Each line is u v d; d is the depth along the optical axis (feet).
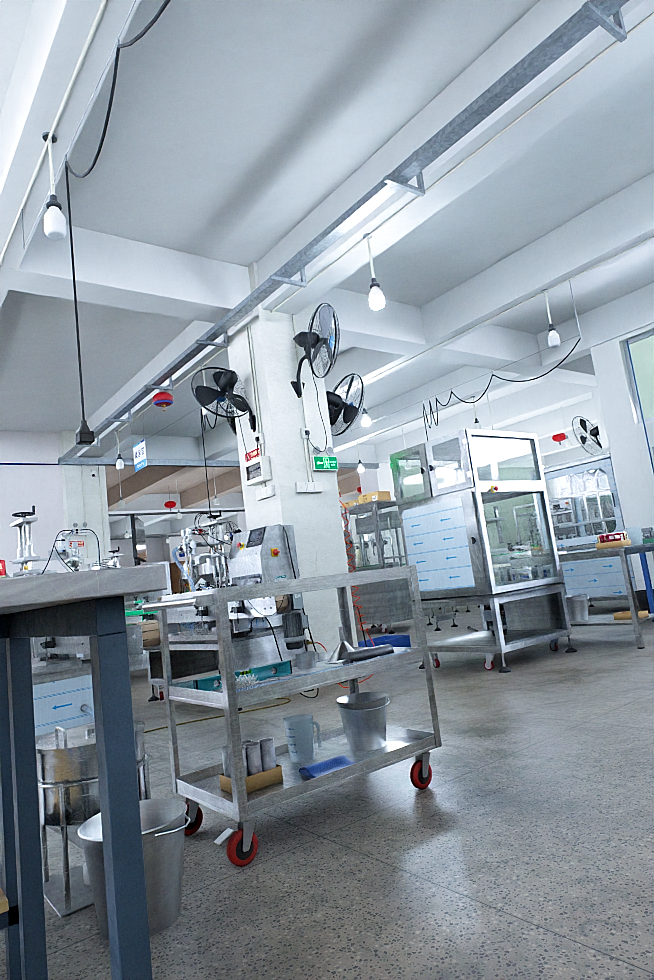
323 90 11.976
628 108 13.525
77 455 32.019
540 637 15.840
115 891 2.602
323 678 6.913
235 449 34.740
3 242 13.124
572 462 26.163
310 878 5.692
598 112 13.533
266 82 11.617
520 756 8.421
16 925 4.415
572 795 6.856
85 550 31.388
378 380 30.265
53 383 25.338
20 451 30.987
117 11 8.354
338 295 20.083
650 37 9.896
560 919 4.571
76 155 12.866
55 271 14.697
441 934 4.570
